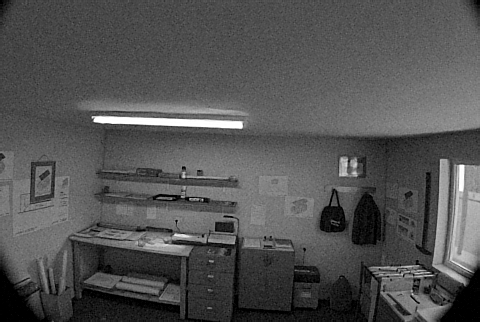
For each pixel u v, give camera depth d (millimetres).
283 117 1707
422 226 2423
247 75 814
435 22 406
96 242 2809
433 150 2350
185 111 1646
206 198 3298
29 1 382
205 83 936
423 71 660
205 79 883
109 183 3599
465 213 4492
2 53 620
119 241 2896
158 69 792
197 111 1622
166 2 416
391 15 408
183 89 1045
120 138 3639
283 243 3106
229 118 1711
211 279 2690
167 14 457
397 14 402
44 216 2464
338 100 1108
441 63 586
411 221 2632
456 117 1302
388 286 2050
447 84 747
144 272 3457
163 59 700
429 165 2401
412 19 410
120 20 478
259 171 3451
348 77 777
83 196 3166
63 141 2776
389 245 3057
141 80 929
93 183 3389
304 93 1016
